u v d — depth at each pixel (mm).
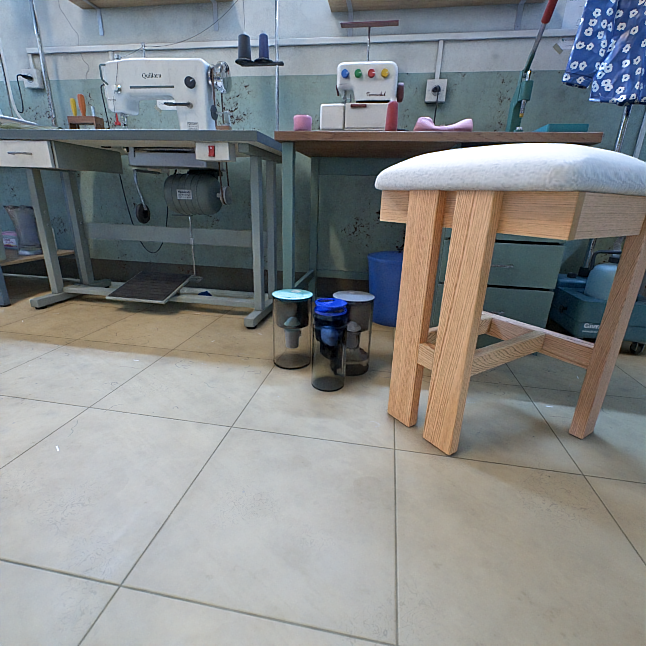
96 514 651
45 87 1879
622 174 613
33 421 904
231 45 1762
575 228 589
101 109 1980
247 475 753
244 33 1601
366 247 1967
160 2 1746
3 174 2204
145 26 1813
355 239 1964
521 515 678
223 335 1491
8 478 725
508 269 1295
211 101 1524
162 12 1781
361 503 693
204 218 2073
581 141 1125
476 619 507
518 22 1555
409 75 1687
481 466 801
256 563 574
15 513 648
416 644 476
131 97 1561
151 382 1107
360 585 547
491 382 1175
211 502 685
